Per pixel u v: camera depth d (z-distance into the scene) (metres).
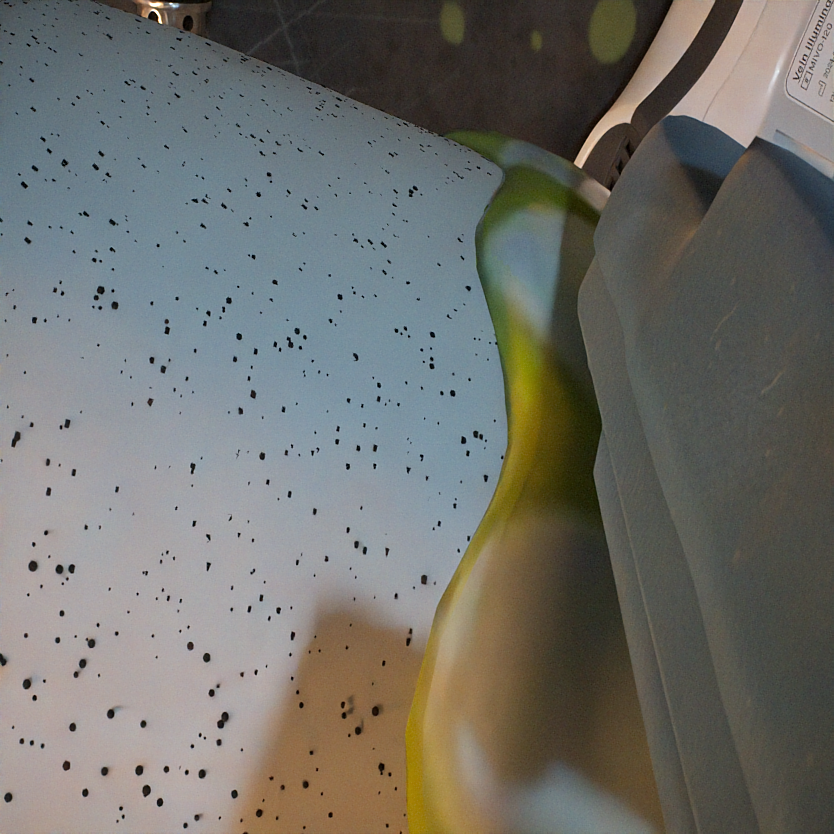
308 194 0.092
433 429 0.086
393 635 0.081
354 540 0.082
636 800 0.083
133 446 0.080
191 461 0.080
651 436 0.062
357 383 0.086
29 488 0.078
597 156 0.335
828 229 0.054
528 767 0.080
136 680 0.077
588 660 0.083
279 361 0.084
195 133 0.092
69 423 0.079
